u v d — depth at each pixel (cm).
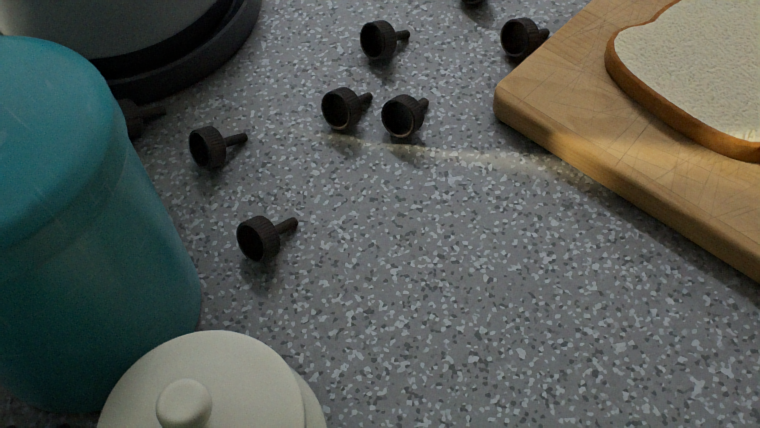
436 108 45.4
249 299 38.8
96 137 26.8
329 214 41.5
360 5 50.9
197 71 46.8
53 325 29.1
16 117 26.8
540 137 42.6
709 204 38.4
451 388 35.6
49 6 41.8
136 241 30.4
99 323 30.6
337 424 34.9
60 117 27.0
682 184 39.2
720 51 42.5
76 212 26.1
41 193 25.3
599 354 36.2
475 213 41.0
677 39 43.2
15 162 25.8
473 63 47.3
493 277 38.8
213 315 38.4
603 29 45.8
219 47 47.1
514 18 49.4
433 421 34.8
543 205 41.1
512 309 37.7
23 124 26.6
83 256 27.7
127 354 33.3
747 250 36.9
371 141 44.2
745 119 39.7
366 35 47.6
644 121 41.7
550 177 42.1
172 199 42.6
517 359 36.2
